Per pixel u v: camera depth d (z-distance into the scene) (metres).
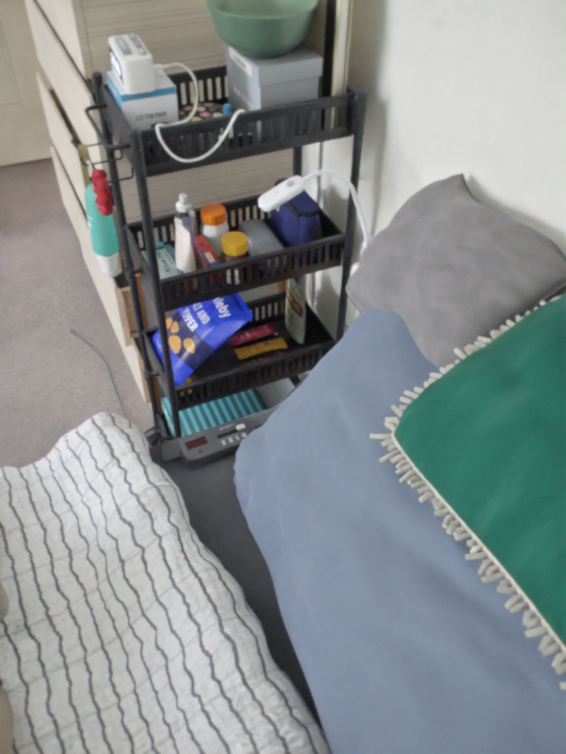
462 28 0.920
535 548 0.587
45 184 2.694
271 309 1.617
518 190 0.909
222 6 1.094
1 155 2.746
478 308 0.802
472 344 0.801
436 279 0.843
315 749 0.766
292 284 1.544
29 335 2.076
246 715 0.783
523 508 0.603
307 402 0.916
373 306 0.930
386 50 1.095
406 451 0.747
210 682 0.808
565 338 0.650
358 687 0.697
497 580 0.659
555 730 0.580
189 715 0.800
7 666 0.856
